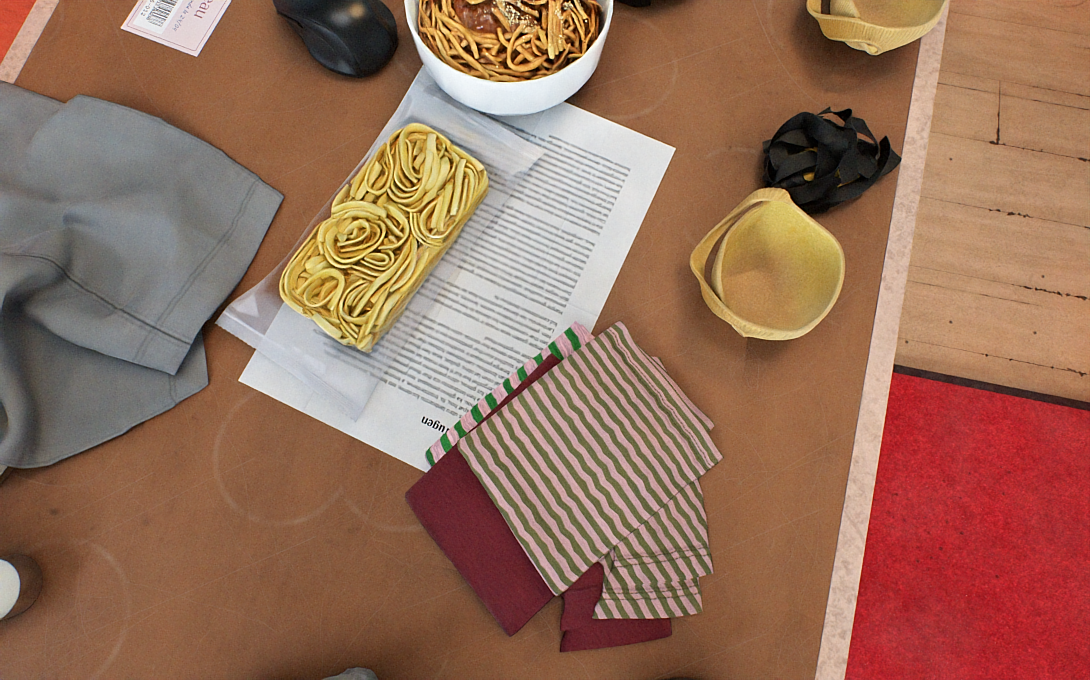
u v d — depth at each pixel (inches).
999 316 52.10
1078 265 53.19
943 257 53.30
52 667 13.46
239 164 16.19
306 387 14.87
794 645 13.63
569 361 14.13
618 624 13.60
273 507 14.26
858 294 15.51
